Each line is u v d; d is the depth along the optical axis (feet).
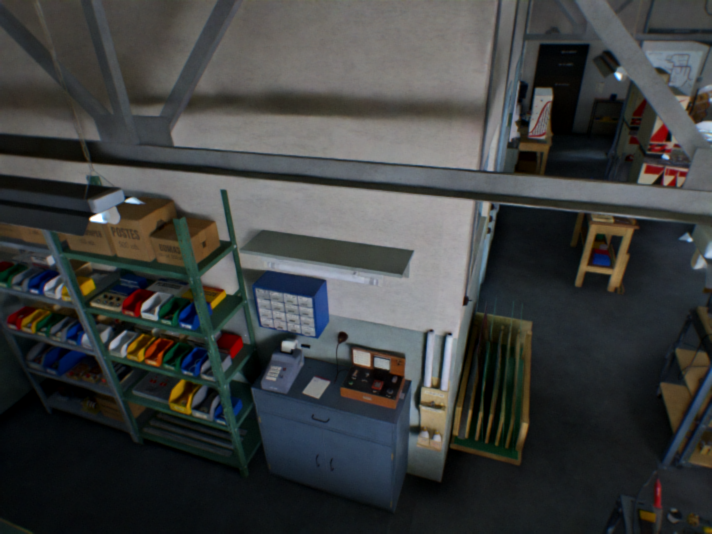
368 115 6.361
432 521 9.227
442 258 7.124
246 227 8.135
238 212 8.022
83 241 8.081
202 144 7.544
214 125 7.280
